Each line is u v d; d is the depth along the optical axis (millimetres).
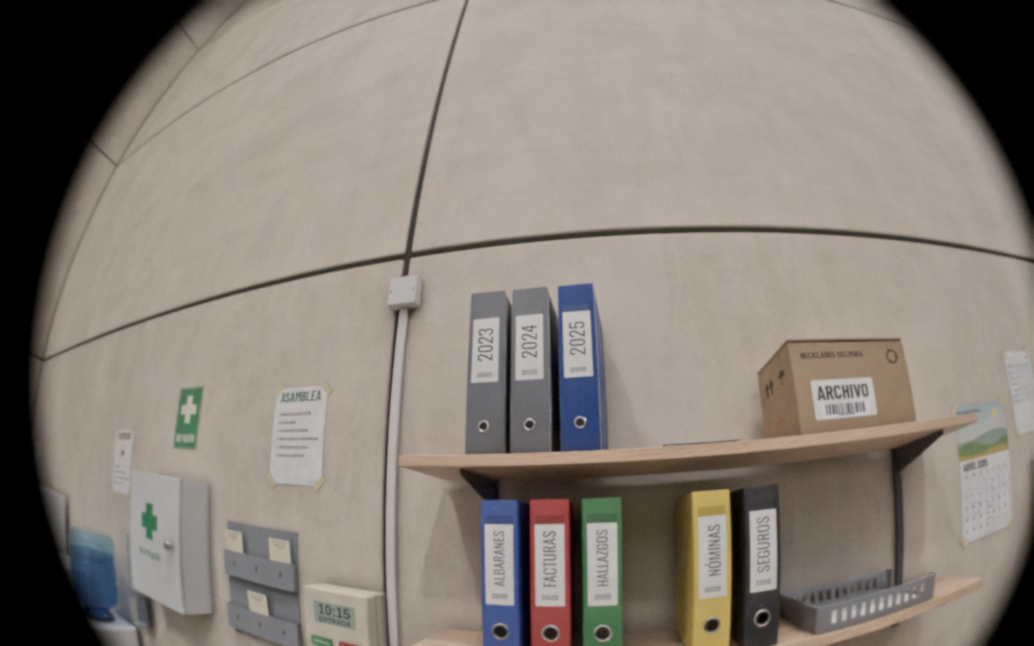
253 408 1323
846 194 1225
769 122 1352
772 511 770
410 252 1399
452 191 1434
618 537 805
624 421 1136
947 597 613
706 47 1526
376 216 1459
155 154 2223
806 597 906
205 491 1243
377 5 2150
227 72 2382
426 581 1091
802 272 1173
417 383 1250
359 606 984
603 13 1694
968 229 1112
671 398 1134
